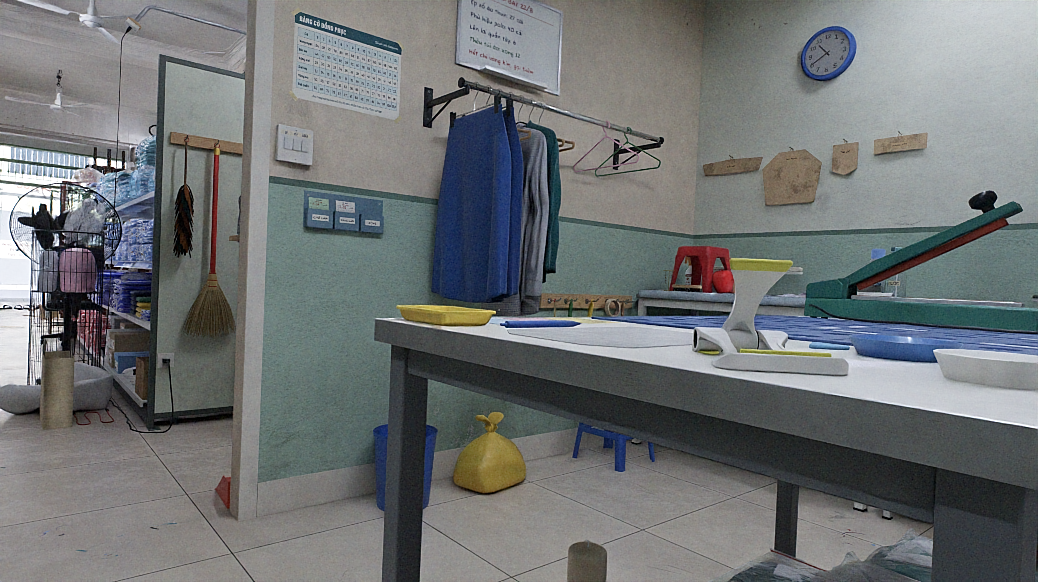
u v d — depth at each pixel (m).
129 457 2.727
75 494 2.271
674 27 3.518
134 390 3.492
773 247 3.334
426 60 2.486
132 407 3.605
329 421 2.284
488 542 2.005
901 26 2.883
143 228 4.442
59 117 10.215
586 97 3.084
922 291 2.791
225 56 7.881
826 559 1.993
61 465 2.585
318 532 2.026
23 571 1.699
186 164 3.216
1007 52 2.578
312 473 2.249
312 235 2.214
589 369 0.539
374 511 2.224
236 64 7.849
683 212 3.648
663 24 3.453
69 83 9.444
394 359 0.843
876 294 2.596
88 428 3.174
